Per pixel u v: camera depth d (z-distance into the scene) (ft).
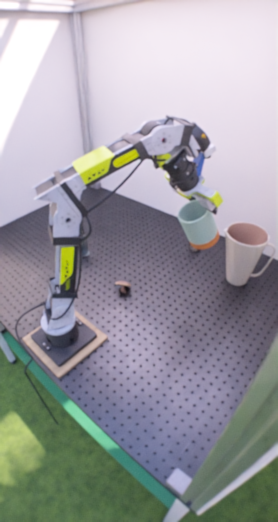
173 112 3.544
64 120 4.419
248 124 2.972
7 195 4.235
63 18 3.595
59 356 2.448
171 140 1.810
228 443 0.774
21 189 4.381
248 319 2.823
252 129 2.971
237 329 2.732
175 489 1.591
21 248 3.876
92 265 3.556
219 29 2.621
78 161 1.845
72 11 3.524
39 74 3.747
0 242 4.009
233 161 3.334
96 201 4.891
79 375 2.391
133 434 1.986
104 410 2.141
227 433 0.747
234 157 3.298
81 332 2.657
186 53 2.998
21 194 4.419
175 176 2.048
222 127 3.204
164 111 3.626
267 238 2.863
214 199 1.997
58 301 2.251
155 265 3.530
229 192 3.588
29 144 4.149
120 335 2.726
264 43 2.423
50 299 2.386
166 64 3.238
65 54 3.885
